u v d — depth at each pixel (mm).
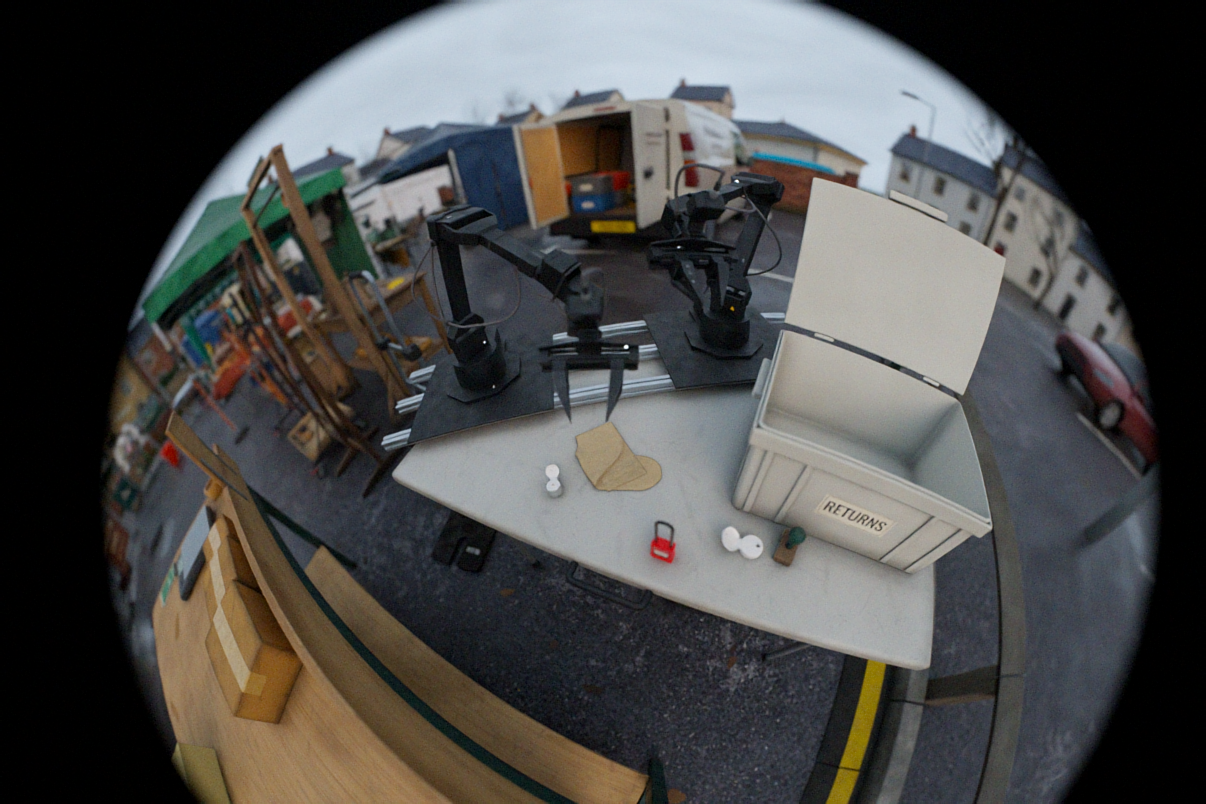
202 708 241
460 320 634
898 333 457
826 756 836
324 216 2482
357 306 1345
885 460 625
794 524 544
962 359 410
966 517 325
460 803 205
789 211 5703
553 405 716
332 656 314
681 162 2123
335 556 1230
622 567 543
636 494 619
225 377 1901
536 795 354
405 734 271
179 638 316
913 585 475
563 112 1900
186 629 337
